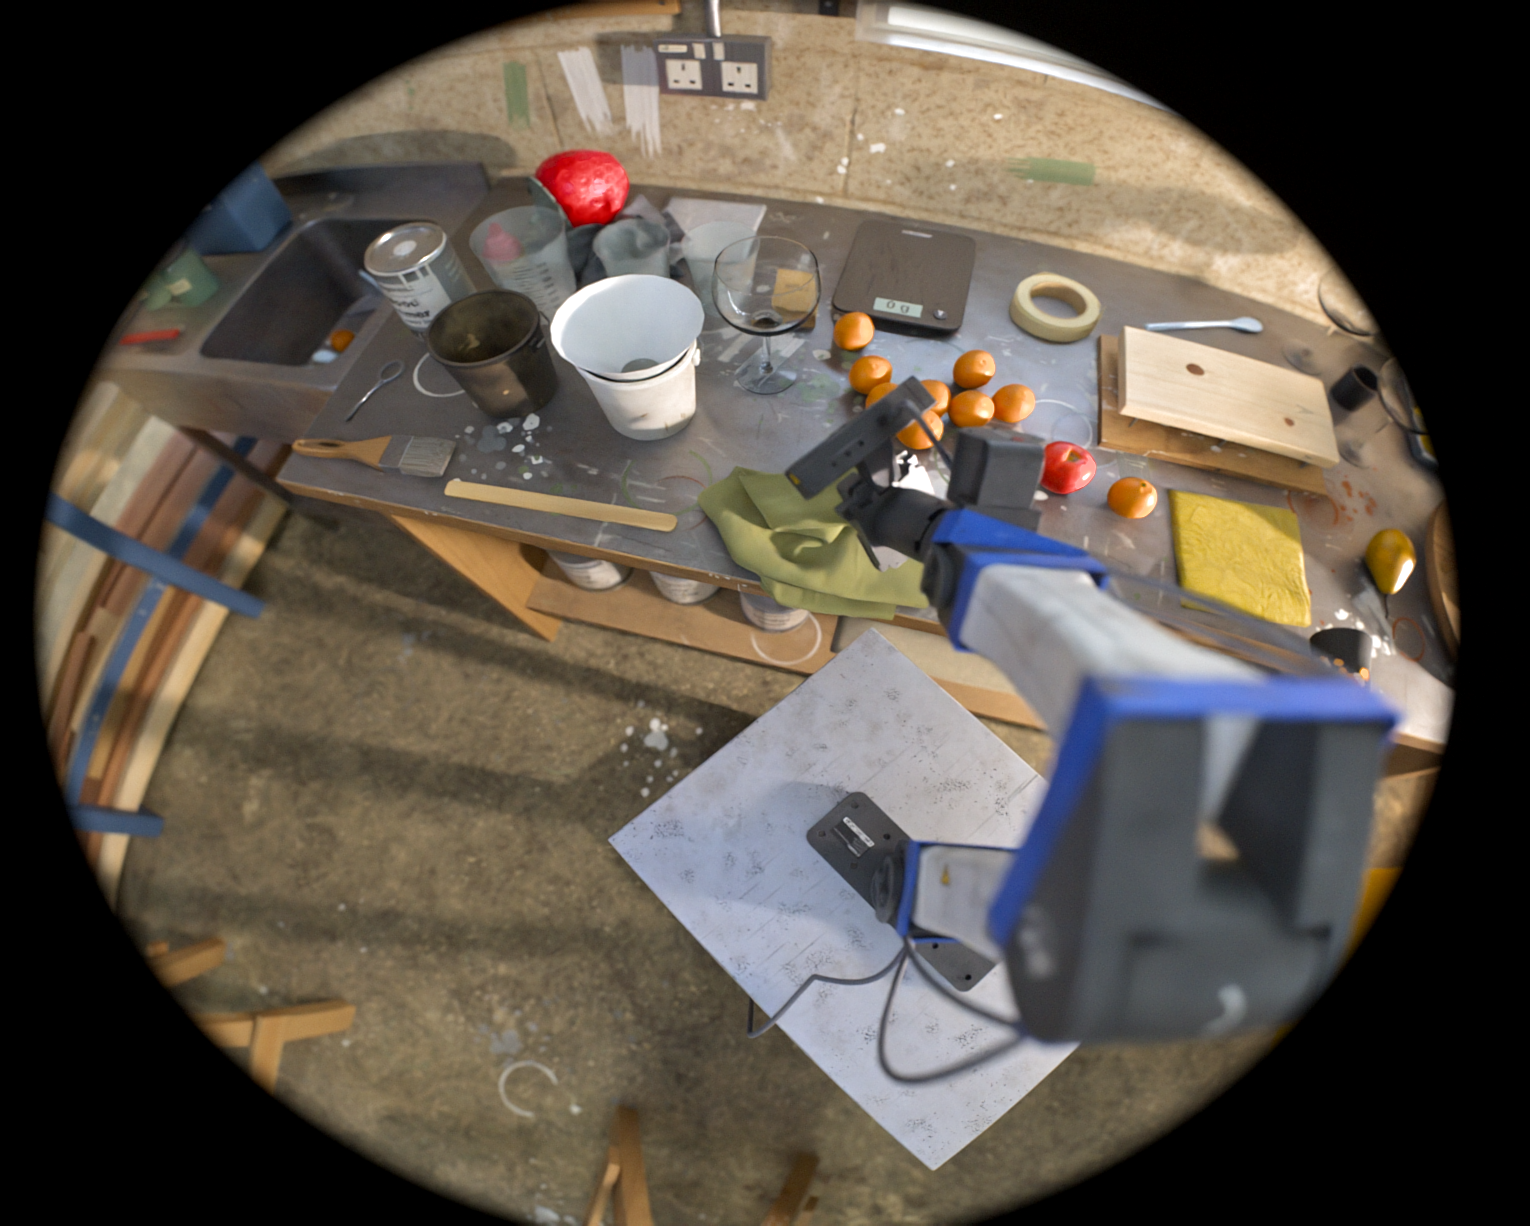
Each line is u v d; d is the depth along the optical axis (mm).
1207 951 146
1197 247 752
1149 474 682
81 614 1410
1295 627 611
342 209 971
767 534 656
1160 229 747
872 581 632
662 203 881
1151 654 197
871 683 588
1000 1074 463
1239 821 176
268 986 1268
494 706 1504
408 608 1607
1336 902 142
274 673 1553
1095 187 722
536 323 643
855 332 714
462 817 1410
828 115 730
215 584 1446
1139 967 145
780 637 1315
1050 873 174
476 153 894
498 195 911
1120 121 617
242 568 1584
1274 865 157
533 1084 1198
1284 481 663
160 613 1413
